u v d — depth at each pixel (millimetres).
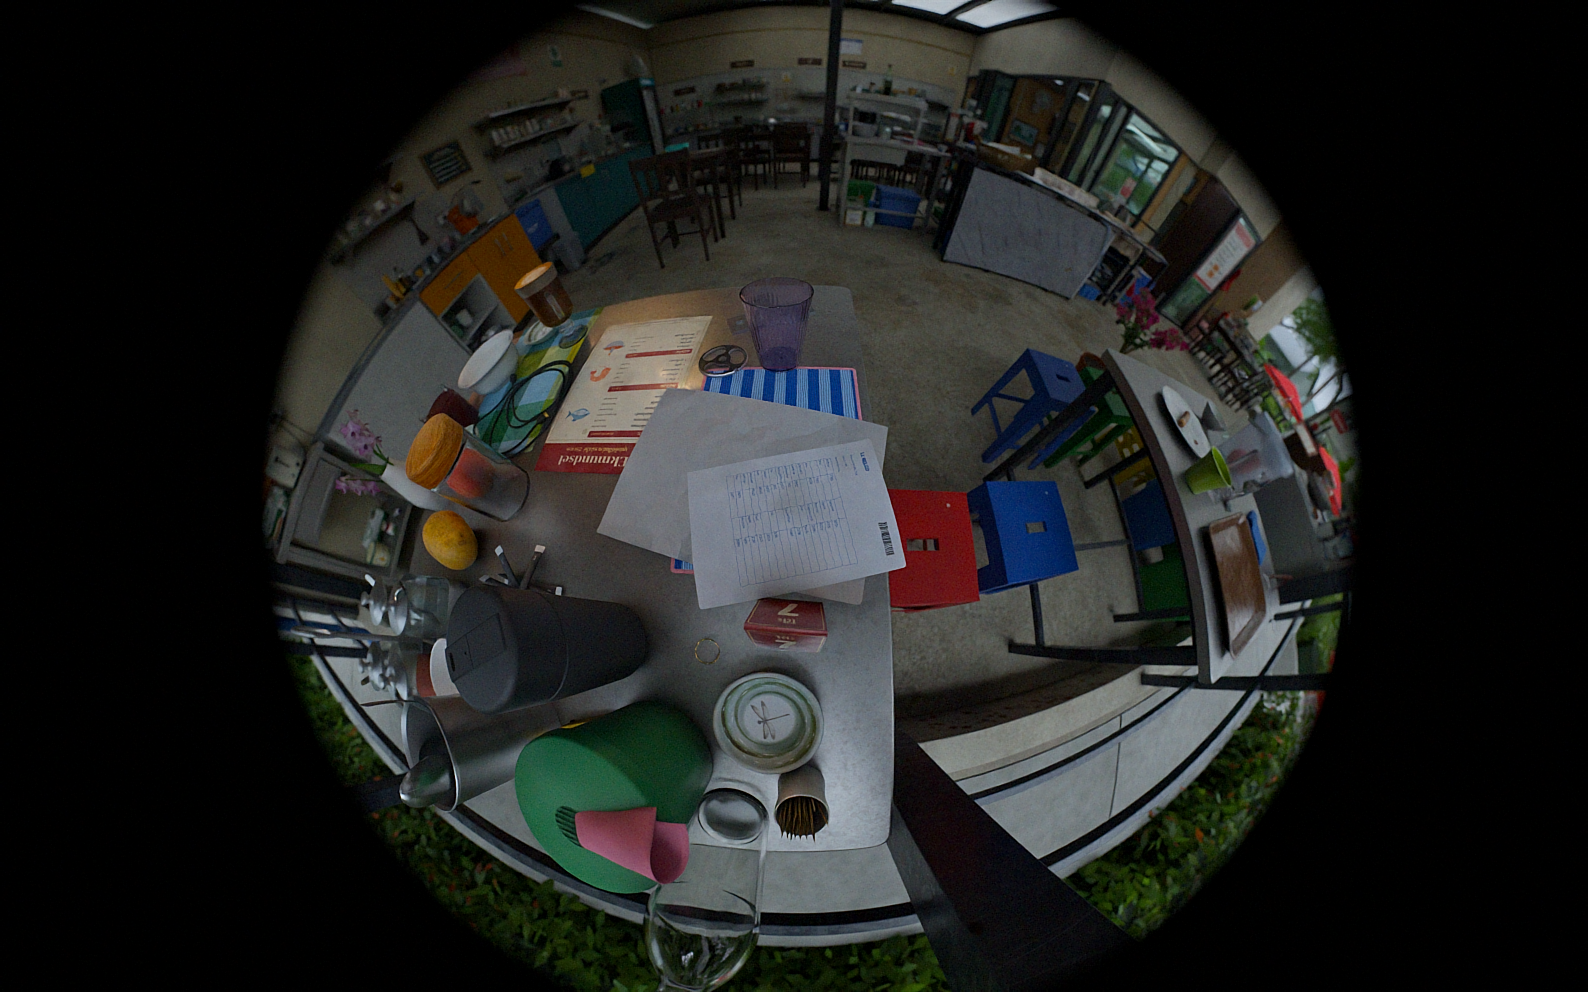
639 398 351
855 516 295
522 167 1059
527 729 161
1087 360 1239
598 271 1854
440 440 160
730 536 284
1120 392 486
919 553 591
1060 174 1579
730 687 218
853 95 974
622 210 2269
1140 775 608
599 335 408
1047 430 770
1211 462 279
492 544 270
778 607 241
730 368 359
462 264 809
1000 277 1935
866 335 1467
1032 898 72
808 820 152
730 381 358
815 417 339
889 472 1163
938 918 96
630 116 1681
